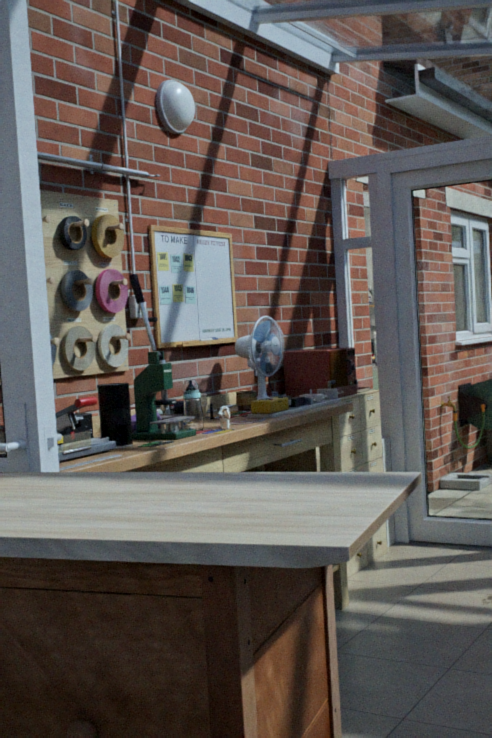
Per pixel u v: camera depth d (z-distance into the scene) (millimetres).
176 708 879
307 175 4926
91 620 905
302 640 1046
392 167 4958
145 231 3677
